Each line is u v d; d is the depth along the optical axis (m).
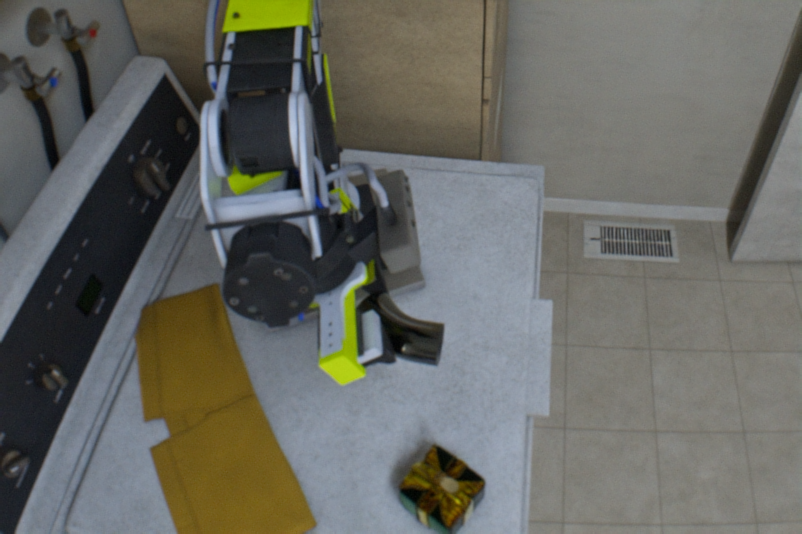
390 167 1.072
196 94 1.166
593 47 1.789
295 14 0.574
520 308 0.895
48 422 0.672
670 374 1.754
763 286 1.997
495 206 1.030
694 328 1.871
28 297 0.693
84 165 0.836
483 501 0.692
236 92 0.494
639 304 1.923
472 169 1.117
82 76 0.909
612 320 1.875
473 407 0.780
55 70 0.799
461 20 1.058
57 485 0.646
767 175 1.817
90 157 0.848
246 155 0.456
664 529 1.430
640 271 2.014
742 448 1.597
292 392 0.768
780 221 1.937
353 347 0.500
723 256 2.077
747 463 1.566
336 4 1.046
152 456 0.676
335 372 0.482
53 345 0.711
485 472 0.719
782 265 2.062
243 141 0.455
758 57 1.798
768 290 1.986
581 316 1.878
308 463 0.703
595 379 1.730
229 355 0.783
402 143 1.219
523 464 0.736
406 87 1.141
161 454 0.680
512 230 0.997
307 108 0.498
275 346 0.813
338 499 0.676
